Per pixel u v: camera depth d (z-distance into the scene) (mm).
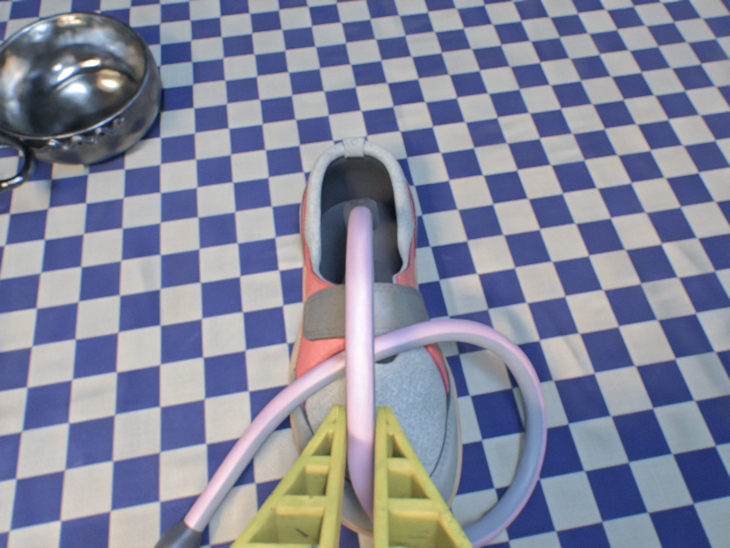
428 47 304
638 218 251
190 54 301
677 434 206
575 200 256
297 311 230
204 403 212
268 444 204
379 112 282
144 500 195
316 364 187
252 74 294
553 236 247
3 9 318
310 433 187
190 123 278
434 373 189
